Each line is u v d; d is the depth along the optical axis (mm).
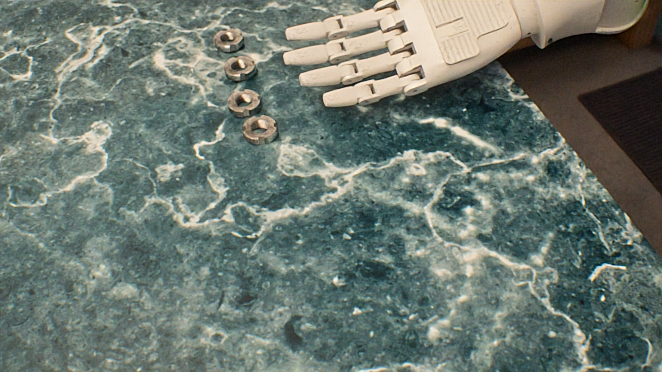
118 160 532
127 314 426
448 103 571
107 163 529
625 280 430
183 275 450
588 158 1496
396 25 556
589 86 1679
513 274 441
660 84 1668
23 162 531
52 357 400
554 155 521
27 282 443
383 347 406
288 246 467
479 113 560
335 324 419
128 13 685
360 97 535
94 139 550
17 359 397
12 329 414
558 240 460
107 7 695
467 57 525
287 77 602
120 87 599
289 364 399
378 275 446
